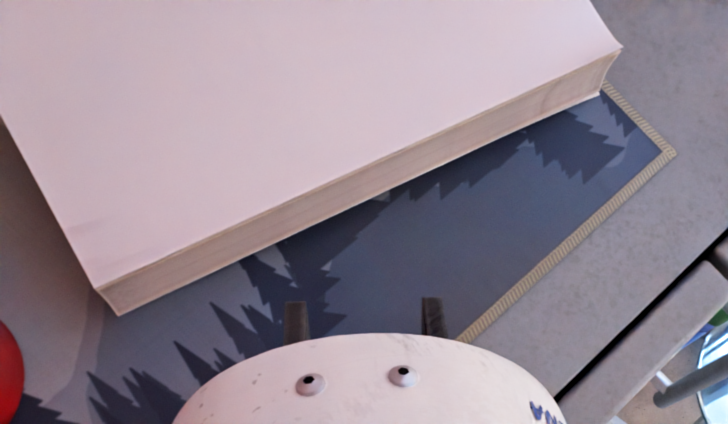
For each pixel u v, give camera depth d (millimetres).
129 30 265
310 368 138
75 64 259
